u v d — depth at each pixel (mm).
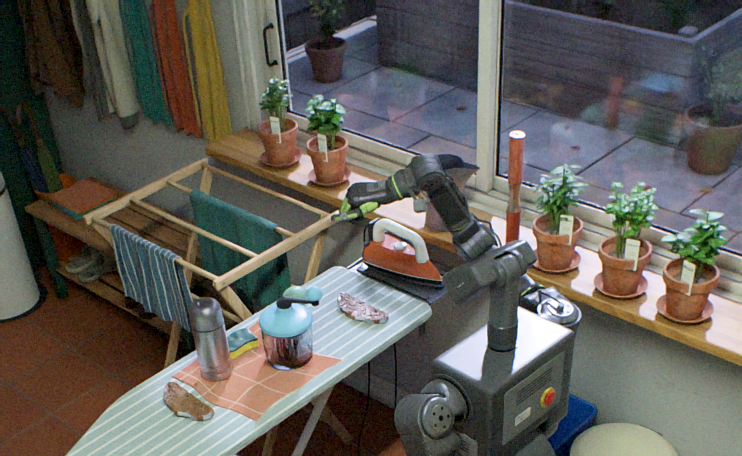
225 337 2487
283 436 3721
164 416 2451
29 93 4359
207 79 3493
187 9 3447
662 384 2849
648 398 2912
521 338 2136
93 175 4505
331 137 3162
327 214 3063
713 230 2347
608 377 2978
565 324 2238
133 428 2425
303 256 3722
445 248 2882
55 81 3989
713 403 2759
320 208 3506
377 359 3735
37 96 4392
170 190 4123
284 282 3166
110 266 4382
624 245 2591
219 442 2364
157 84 3706
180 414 2434
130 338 4274
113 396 3976
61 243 4588
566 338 2131
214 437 2378
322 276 2887
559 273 2679
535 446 2241
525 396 2109
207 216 3244
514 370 2055
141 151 4122
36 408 3951
